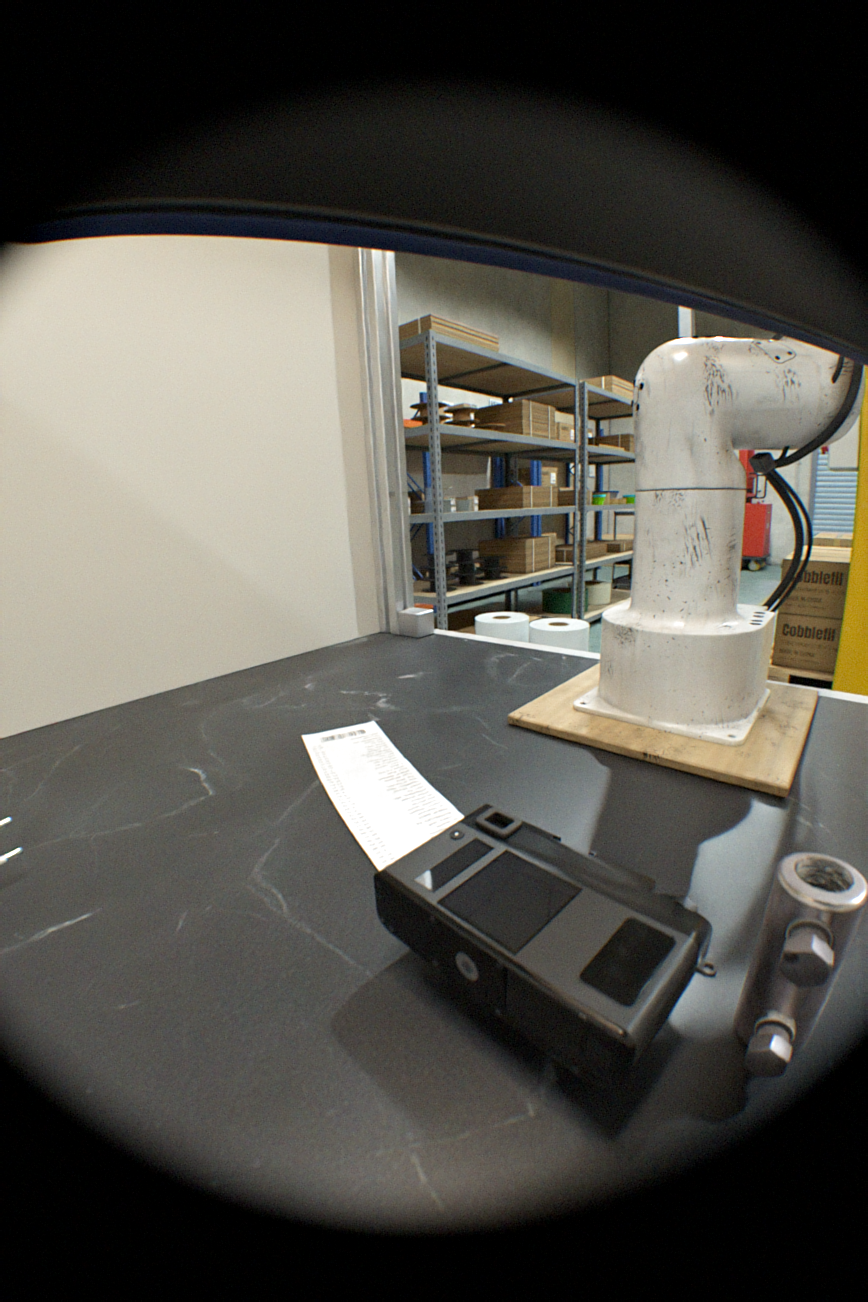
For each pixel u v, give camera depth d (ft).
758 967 0.472
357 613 2.402
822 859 0.464
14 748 1.352
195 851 0.897
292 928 0.715
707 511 1.116
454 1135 0.434
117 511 1.585
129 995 0.595
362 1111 0.461
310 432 2.070
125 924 0.719
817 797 0.932
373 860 0.851
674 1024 0.528
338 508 2.233
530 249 0.226
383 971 0.637
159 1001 0.589
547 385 11.280
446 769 1.151
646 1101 0.446
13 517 1.367
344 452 2.211
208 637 1.885
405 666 1.939
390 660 2.029
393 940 0.687
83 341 1.412
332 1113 0.459
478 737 1.303
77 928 0.706
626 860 0.818
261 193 0.170
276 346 1.892
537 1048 0.520
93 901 0.765
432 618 2.406
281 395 1.946
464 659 1.988
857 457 4.040
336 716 1.490
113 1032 0.539
